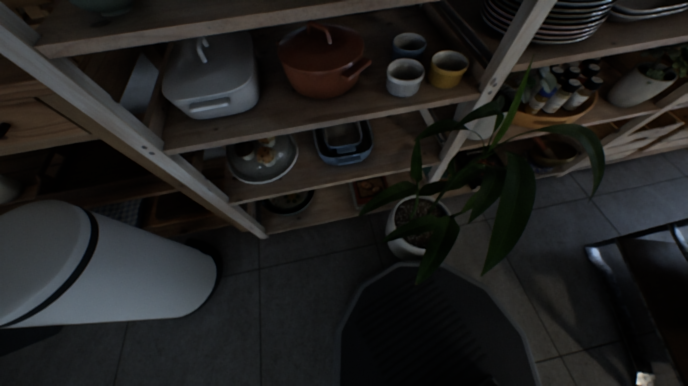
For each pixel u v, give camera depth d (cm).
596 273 97.9
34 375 88.5
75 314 55.5
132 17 32.6
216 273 102.8
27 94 37.9
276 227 108.3
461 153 120.2
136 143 46.5
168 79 49.0
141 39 31.5
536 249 103.8
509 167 34.1
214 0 34.2
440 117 81.8
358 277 101.1
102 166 76.4
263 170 72.5
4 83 36.2
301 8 32.2
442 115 82.2
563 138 114.6
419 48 60.6
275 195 77.1
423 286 74.2
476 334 67.3
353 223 113.5
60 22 32.8
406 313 70.7
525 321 90.5
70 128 46.2
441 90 55.6
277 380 84.7
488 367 63.5
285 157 74.7
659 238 103.9
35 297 46.1
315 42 50.3
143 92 85.1
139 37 31.3
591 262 98.8
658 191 115.1
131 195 71.2
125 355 90.5
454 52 54.9
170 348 91.0
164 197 106.4
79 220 53.9
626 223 107.9
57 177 73.2
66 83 34.2
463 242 106.7
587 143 43.4
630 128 88.3
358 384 62.9
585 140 43.1
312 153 84.3
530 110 77.4
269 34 71.4
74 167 76.7
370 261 104.2
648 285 80.5
